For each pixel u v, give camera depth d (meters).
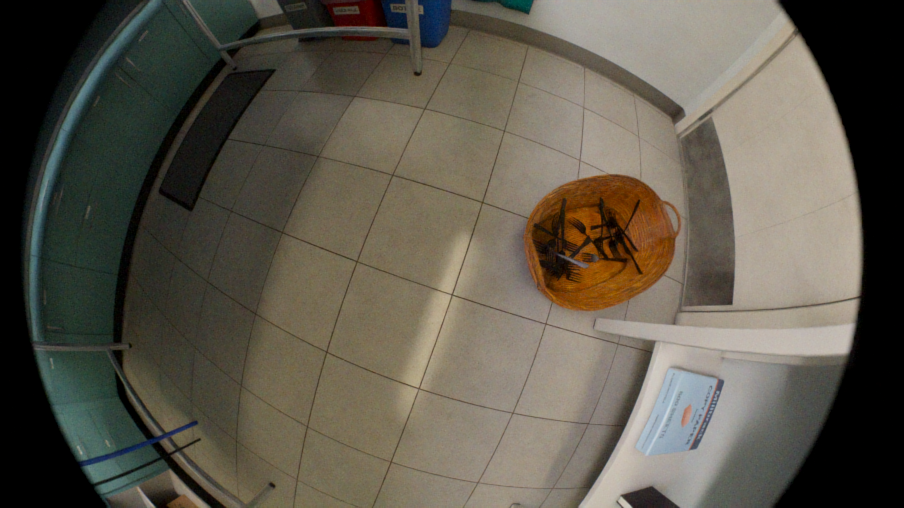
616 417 0.640
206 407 0.620
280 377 0.665
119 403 0.428
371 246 0.744
